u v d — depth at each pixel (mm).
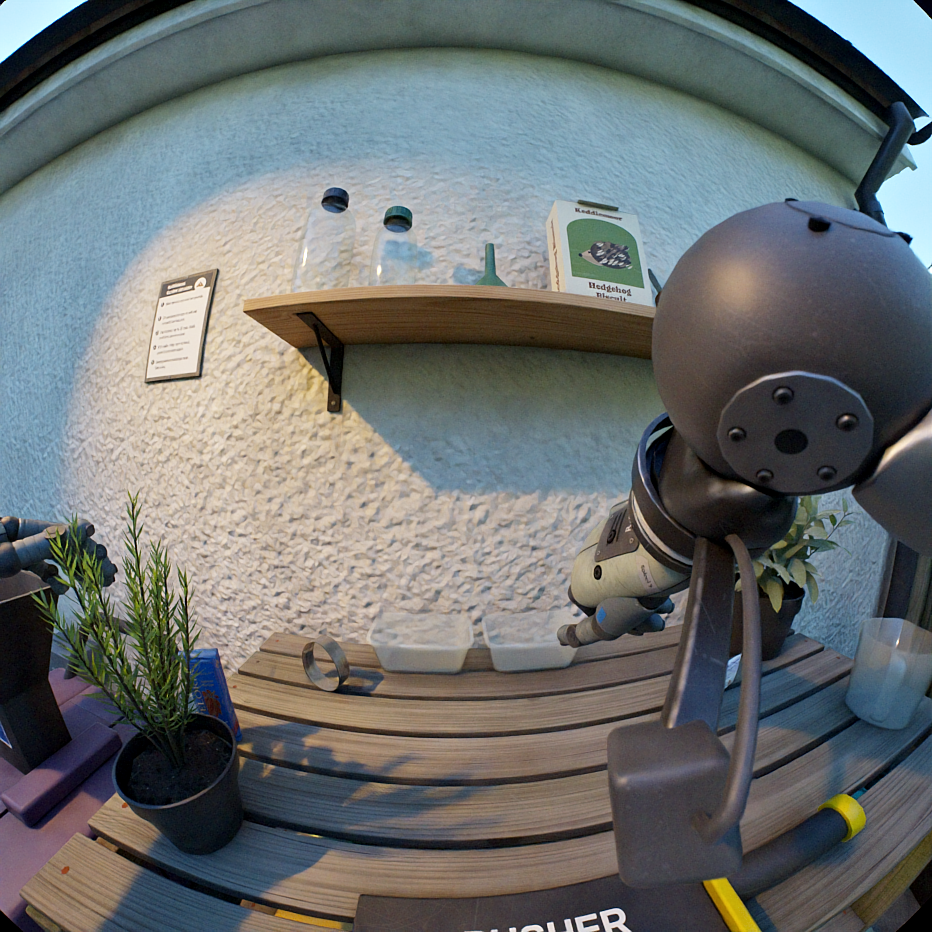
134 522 142
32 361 467
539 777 221
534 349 502
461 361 499
